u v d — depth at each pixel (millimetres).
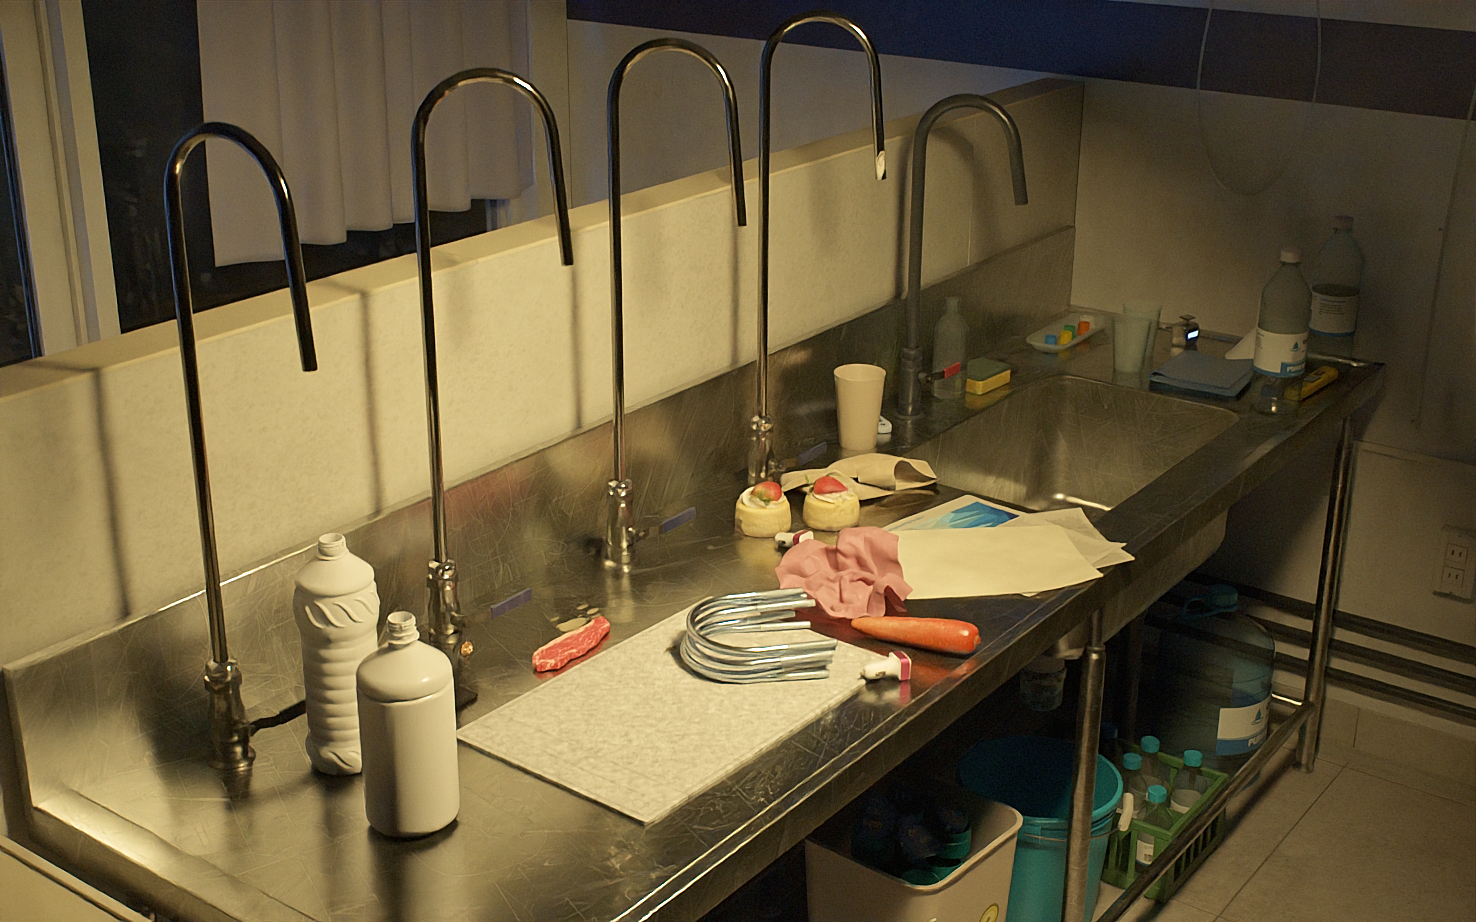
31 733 1830
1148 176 3436
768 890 3014
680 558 2449
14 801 1865
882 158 2470
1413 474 3290
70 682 1855
